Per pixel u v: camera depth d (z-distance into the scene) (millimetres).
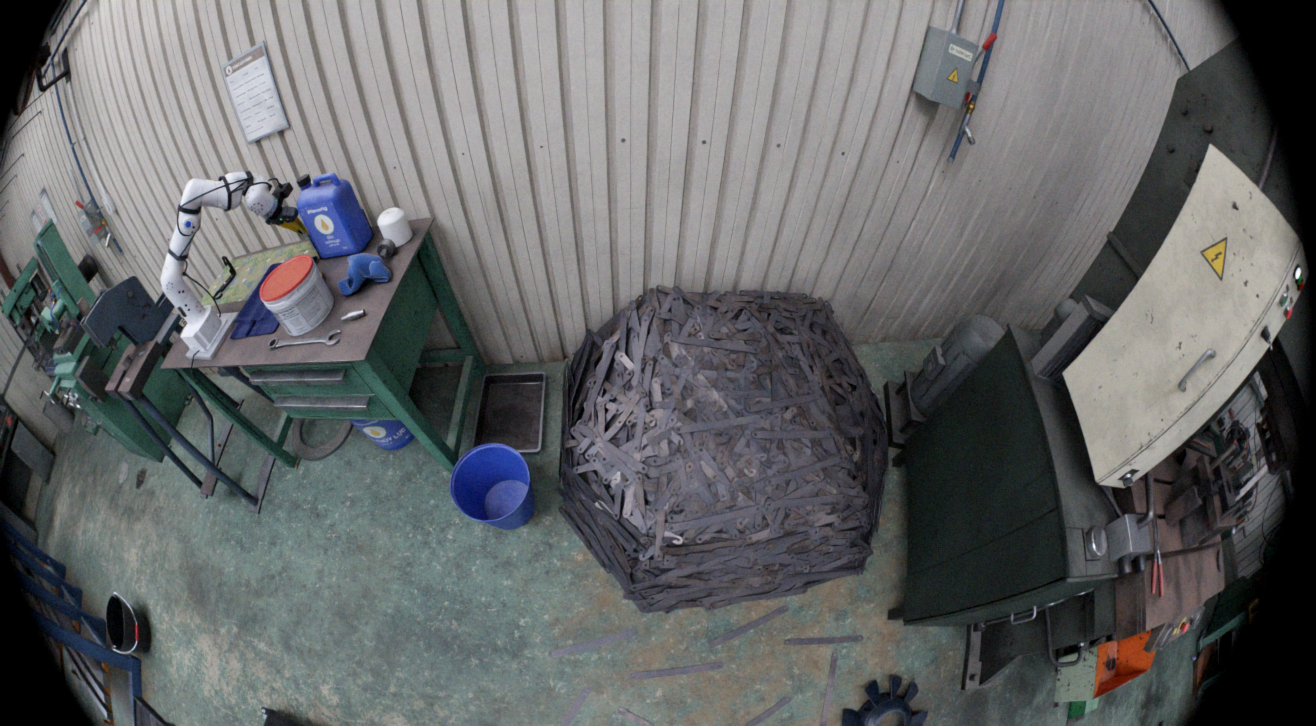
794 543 1173
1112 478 416
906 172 1201
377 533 1258
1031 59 762
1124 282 672
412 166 1061
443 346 1715
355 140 950
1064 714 493
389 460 1477
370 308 900
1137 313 400
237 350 786
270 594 973
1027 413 738
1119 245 685
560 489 1412
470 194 1173
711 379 1340
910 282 1646
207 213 952
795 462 1252
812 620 1109
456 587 1166
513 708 898
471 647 1027
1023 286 1731
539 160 1119
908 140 1101
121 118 443
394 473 1440
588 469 1307
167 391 1336
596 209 1277
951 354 1262
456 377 1788
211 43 509
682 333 1400
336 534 1223
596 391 1393
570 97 987
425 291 1298
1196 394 209
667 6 803
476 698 904
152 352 758
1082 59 669
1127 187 1086
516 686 953
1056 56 718
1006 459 778
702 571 1164
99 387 697
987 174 1179
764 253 1477
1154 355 340
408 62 816
